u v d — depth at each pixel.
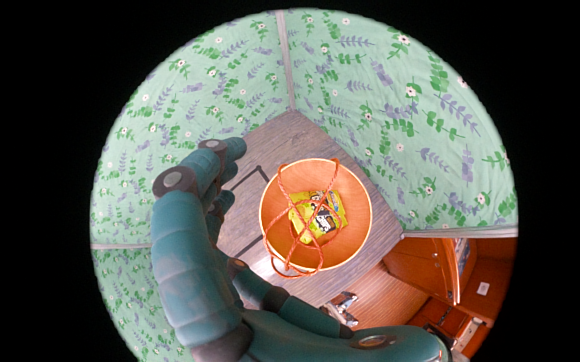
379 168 0.354
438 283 0.426
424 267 0.529
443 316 0.634
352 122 0.303
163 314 0.275
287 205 0.415
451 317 0.507
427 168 0.191
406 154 0.225
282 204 0.406
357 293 1.184
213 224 0.054
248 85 0.250
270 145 0.466
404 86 0.092
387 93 0.139
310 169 0.377
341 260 0.334
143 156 0.148
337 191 0.405
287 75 0.271
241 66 0.157
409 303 1.132
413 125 0.151
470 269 0.277
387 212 0.431
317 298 0.420
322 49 0.111
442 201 0.192
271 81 0.280
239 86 0.234
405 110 0.140
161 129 0.151
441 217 0.215
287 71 0.249
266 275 0.432
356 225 0.375
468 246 0.287
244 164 0.465
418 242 0.507
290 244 0.385
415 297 1.133
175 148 0.260
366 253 0.424
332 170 0.367
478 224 0.094
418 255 0.549
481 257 0.232
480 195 0.072
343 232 0.398
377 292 1.174
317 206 0.331
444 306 0.733
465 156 0.076
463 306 0.201
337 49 0.094
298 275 0.421
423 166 0.199
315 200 0.341
